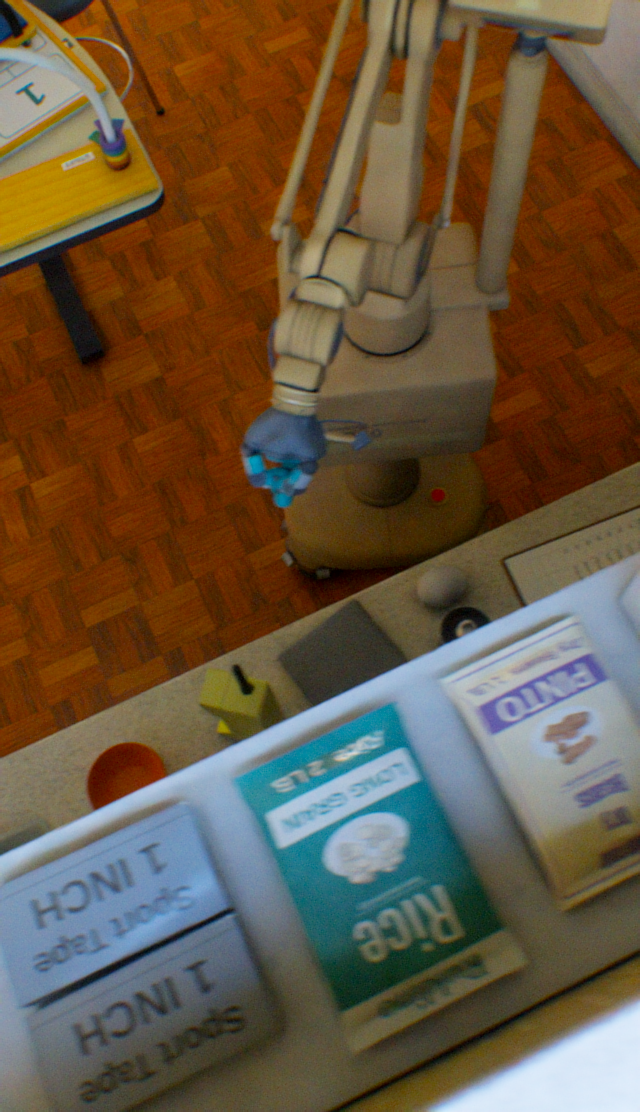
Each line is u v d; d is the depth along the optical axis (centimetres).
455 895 70.0
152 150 309.5
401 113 135.0
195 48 323.9
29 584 258.9
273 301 286.0
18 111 218.7
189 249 294.7
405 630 154.4
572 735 73.7
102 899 72.7
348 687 149.3
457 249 174.9
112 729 151.8
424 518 230.1
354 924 69.5
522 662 77.7
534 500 258.1
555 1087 41.3
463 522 229.2
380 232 146.3
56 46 225.1
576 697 74.7
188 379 278.4
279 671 153.4
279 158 305.0
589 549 156.6
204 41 324.8
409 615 155.2
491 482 260.7
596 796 72.1
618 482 161.1
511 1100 41.3
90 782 145.0
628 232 286.5
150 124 313.4
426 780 73.8
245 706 129.3
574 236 287.2
